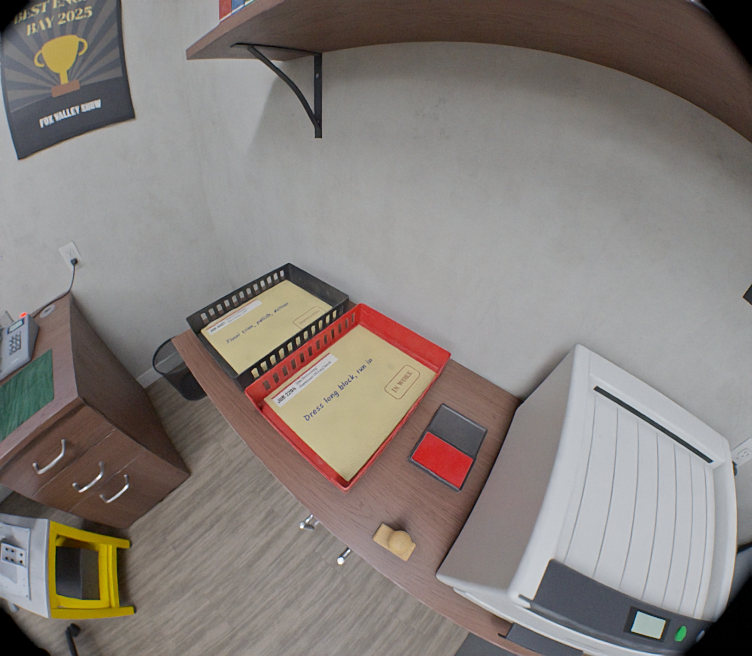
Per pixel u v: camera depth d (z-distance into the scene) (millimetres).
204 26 490
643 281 271
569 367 322
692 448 205
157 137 768
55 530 354
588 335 370
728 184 126
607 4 66
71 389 433
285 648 504
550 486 195
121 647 314
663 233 223
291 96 492
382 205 520
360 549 314
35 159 427
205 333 590
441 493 380
